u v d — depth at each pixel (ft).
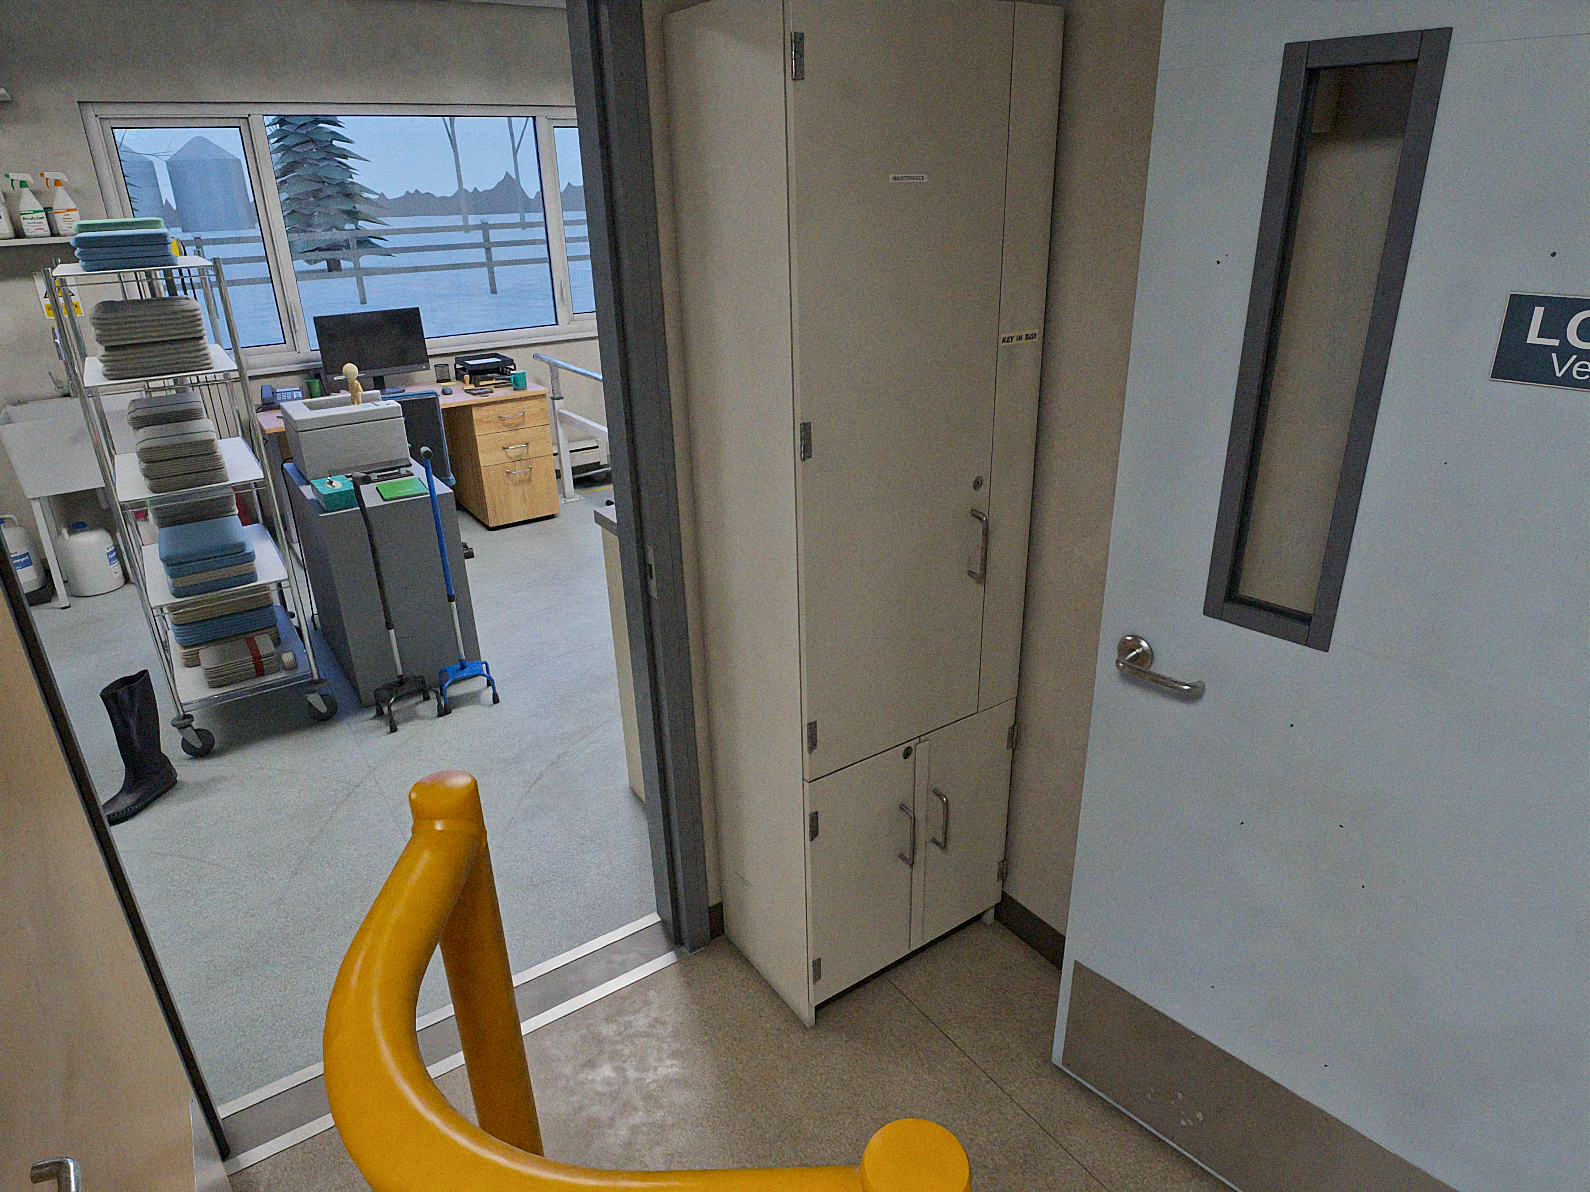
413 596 11.422
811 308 4.993
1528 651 3.803
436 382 17.888
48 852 3.879
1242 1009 5.304
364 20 15.924
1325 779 4.586
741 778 6.877
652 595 6.530
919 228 5.228
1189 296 4.426
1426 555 3.987
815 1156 6.028
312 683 11.039
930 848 7.007
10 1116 2.718
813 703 5.881
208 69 14.941
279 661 11.223
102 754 10.622
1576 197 3.301
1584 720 3.722
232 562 10.270
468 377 17.081
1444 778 4.177
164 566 10.053
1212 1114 5.662
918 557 6.006
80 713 11.496
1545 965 4.070
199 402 10.781
